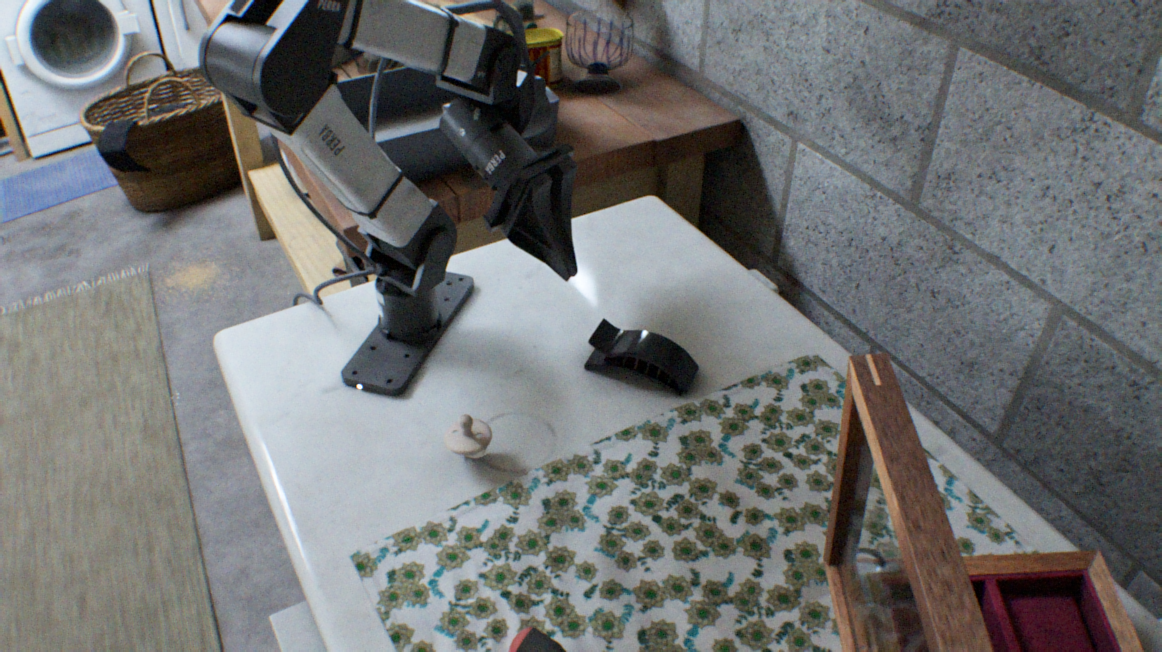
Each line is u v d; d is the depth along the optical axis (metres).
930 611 0.365
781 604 0.664
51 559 1.656
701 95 1.332
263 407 0.833
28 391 2.049
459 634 0.643
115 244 2.584
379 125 1.237
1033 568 0.619
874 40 0.999
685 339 0.917
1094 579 0.608
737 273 1.012
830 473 0.770
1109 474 0.889
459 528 0.722
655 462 0.781
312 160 0.708
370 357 0.877
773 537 0.715
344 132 0.707
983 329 0.998
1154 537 0.854
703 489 0.757
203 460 1.892
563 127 1.240
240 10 0.625
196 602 1.594
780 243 1.300
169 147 2.578
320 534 0.715
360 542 0.710
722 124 1.256
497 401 0.843
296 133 0.660
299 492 0.750
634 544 0.711
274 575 1.659
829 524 0.597
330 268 2.052
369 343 0.894
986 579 0.615
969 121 0.917
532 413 0.831
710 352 0.901
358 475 0.767
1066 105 0.802
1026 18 0.807
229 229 2.643
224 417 2.000
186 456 1.900
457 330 0.927
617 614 0.658
